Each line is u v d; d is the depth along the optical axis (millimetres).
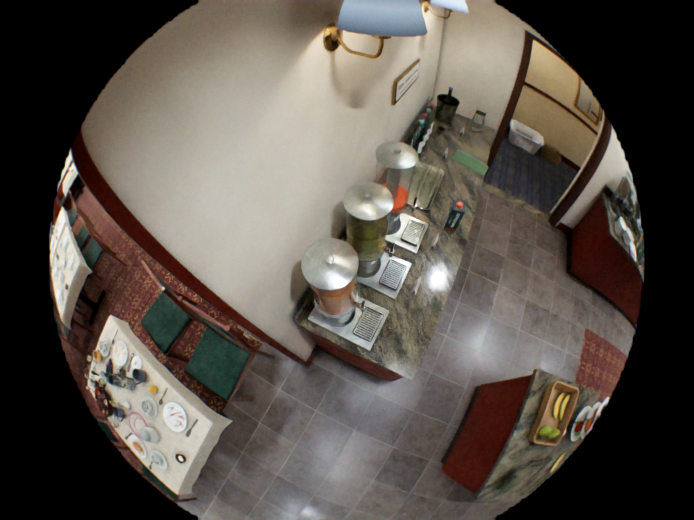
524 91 2743
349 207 989
